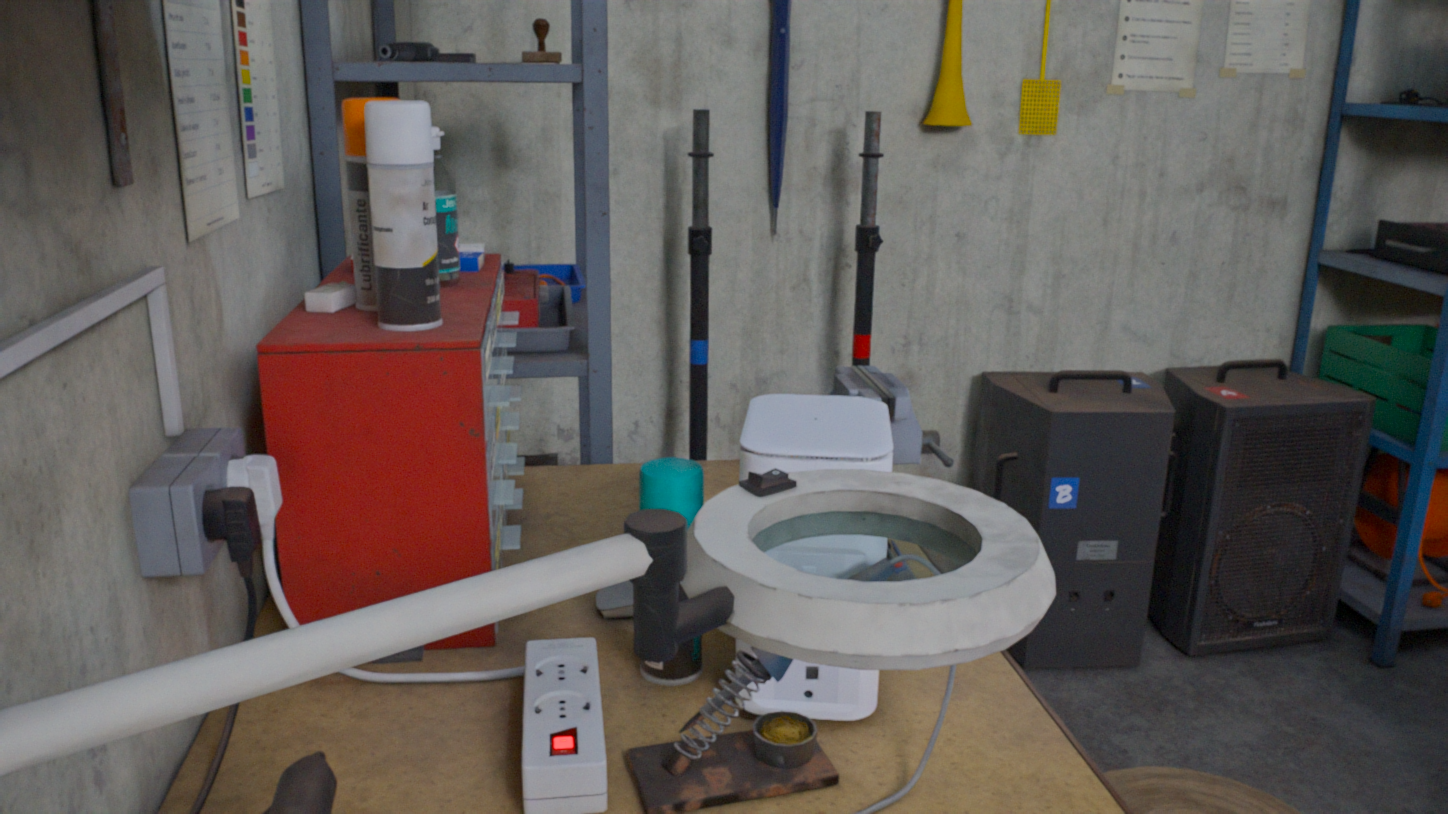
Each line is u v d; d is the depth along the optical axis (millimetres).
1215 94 2647
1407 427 2517
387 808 747
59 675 608
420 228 888
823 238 2601
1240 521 2523
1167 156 2673
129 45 738
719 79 2460
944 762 809
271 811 529
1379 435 2572
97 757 653
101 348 682
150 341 768
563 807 740
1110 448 2398
